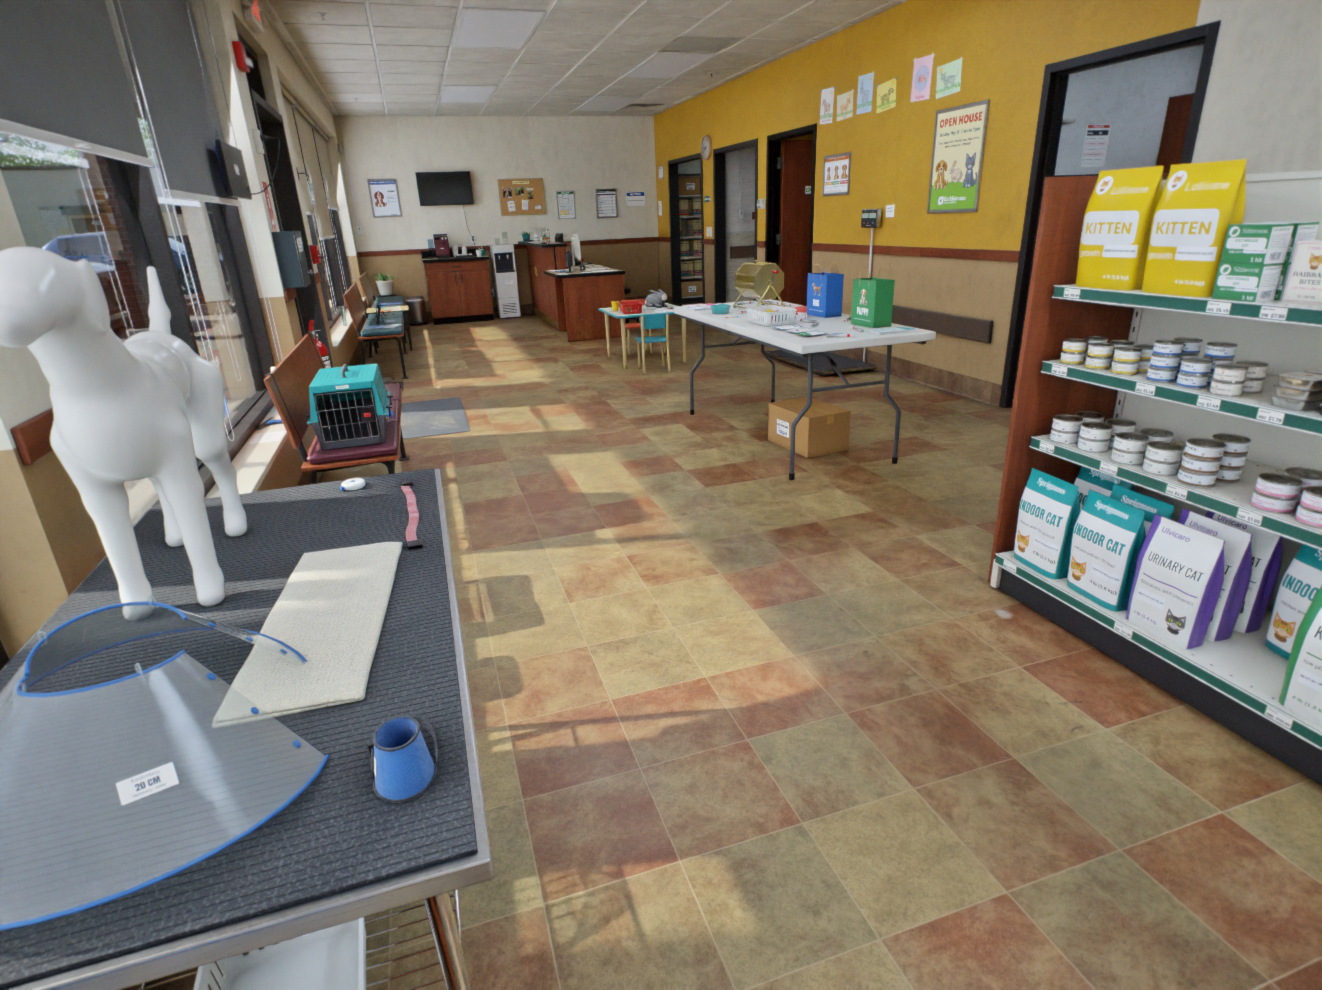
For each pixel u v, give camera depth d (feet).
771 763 6.093
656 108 32.754
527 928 4.763
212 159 10.982
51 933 2.106
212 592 3.887
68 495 4.652
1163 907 4.729
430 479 5.721
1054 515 7.685
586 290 27.179
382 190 32.528
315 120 25.499
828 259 22.255
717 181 29.396
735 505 11.498
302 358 11.906
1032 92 14.362
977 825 5.405
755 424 15.840
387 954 4.634
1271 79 10.480
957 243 16.927
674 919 4.781
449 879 2.283
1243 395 6.126
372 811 2.492
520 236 35.025
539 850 5.348
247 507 5.305
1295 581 6.230
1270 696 5.907
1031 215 14.797
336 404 11.230
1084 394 8.183
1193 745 6.101
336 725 2.932
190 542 3.812
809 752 6.199
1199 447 6.366
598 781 5.978
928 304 18.201
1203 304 6.089
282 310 13.261
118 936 2.088
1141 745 6.124
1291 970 4.320
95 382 3.205
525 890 5.034
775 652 7.622
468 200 33.505
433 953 4.627
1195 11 11.312
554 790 5.904
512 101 29.219
